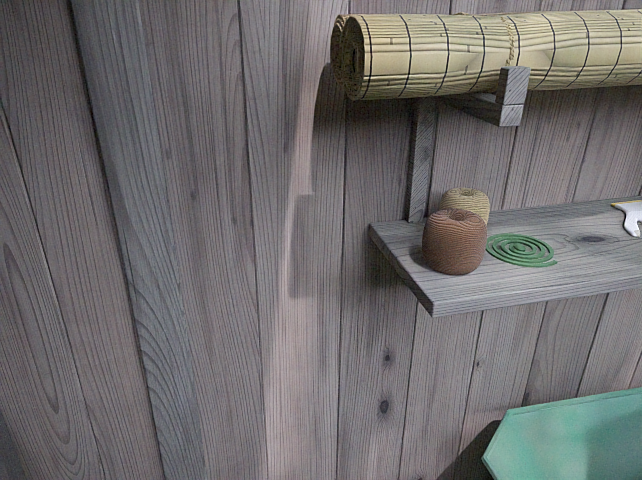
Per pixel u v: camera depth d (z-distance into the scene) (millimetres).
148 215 760
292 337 945
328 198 834
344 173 824
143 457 986
